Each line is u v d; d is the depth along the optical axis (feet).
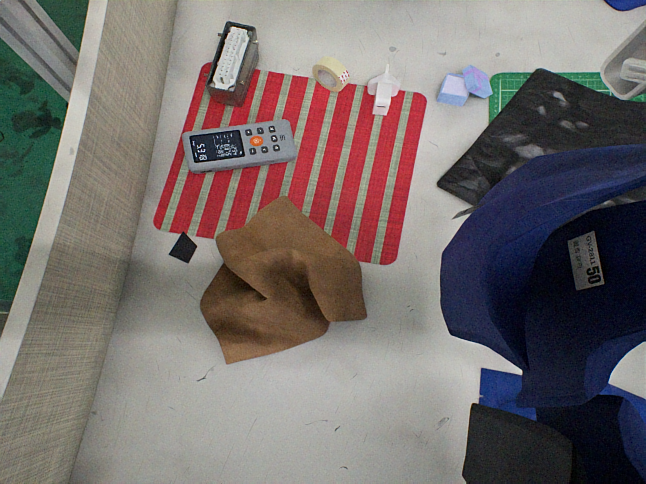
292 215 2.211
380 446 1.956
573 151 1.192
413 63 2.483
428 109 2.409
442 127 2.381
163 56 2.410
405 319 2.102
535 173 1.246
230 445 1.954
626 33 2.523
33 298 1.533
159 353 2.054
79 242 1.742
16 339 1.497
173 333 2.078
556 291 1.321
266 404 1.997
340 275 1.997
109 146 1.904
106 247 1.945
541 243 0.931
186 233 2.206
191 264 2.168
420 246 2.201
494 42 2.516
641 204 1.115
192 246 2.182
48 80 1.958
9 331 1.504
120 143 1.994
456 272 1.681
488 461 1.563
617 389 2.017
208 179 2.286
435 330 2.089
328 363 2.045
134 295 2.126
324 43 2.515
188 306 2.112
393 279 2.154
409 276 2.159
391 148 2.341
